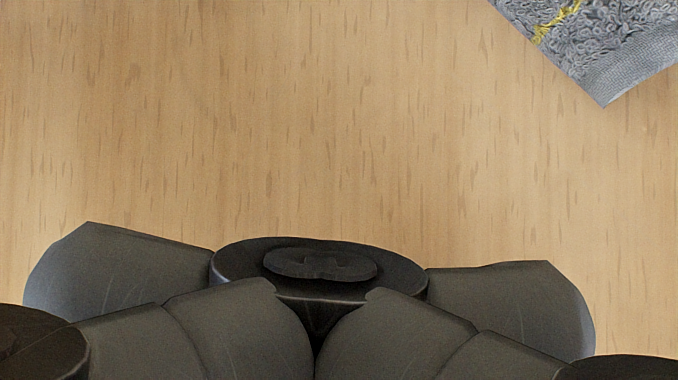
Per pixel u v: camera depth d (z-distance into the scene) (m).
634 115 0.312
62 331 0.104
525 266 0.131
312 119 0.340
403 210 0.327
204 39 0.354
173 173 0.350
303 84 0.342
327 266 0.123
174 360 0.107
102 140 0.359
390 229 0.328
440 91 0.329
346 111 0.337
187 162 0.349
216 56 0.352
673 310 0.302
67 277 0.125
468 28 0.330
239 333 0.112
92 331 0.105
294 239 0.131
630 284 0.306
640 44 0.301
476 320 0.125
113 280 0.124
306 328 0.118
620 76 0.302
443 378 0.109
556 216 0.315
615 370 0.107
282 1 0.348
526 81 0.322
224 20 0.353
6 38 0.374
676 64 0.311
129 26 0.362
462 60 0.329
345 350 0.115
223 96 0.349
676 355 0.300
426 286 0.123
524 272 0.130
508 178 0.320
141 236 0.128
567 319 0.128
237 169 0.344
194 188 0.347
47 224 0.360
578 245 0.312
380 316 0.116
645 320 0.304
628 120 0.313
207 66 0.352
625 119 0.313
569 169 0.315
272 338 0.114
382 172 0.331
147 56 0.359
